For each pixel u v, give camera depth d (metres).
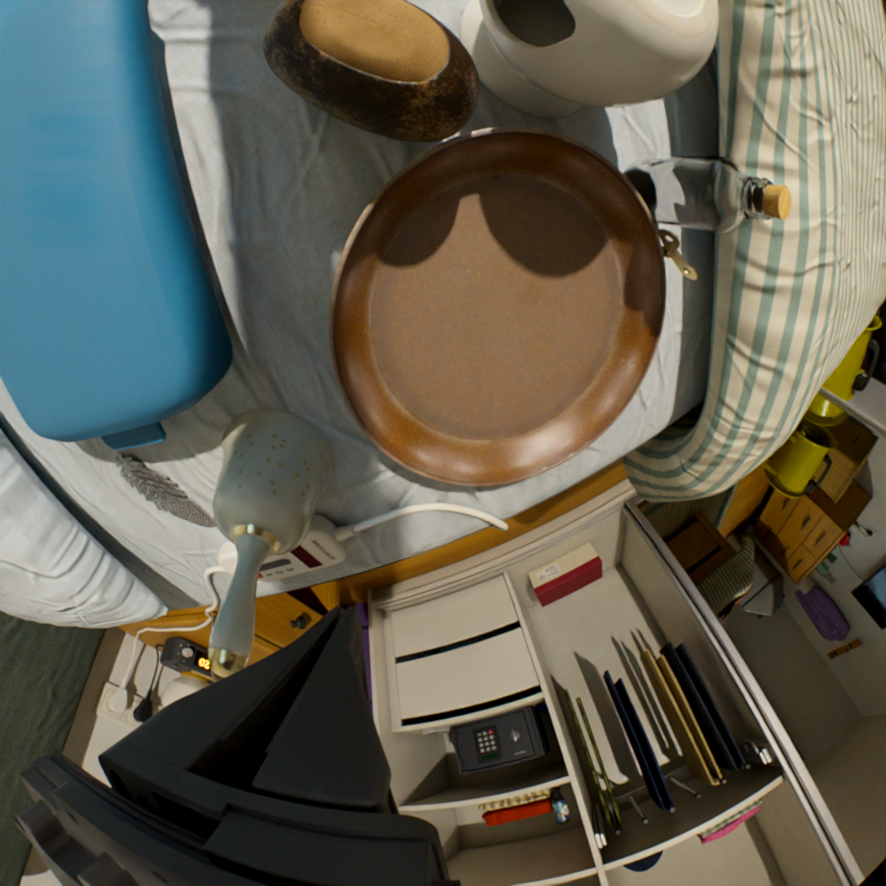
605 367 0.201
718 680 0.489
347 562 0.283
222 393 0.195
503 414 0.212
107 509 0.238
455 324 0.181
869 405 0.660
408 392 0.198
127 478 0.214
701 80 0.112
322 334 0.184
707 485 0.228
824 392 0.689
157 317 0.121
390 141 0.140
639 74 0.063
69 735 0.218
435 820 0.561
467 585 1.191
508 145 0.127
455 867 0.362
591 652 1.057
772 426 0.157
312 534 0.228
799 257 0.101
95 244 0.099
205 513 0.239
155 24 0.089
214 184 0.141
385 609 1.235
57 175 0.081
